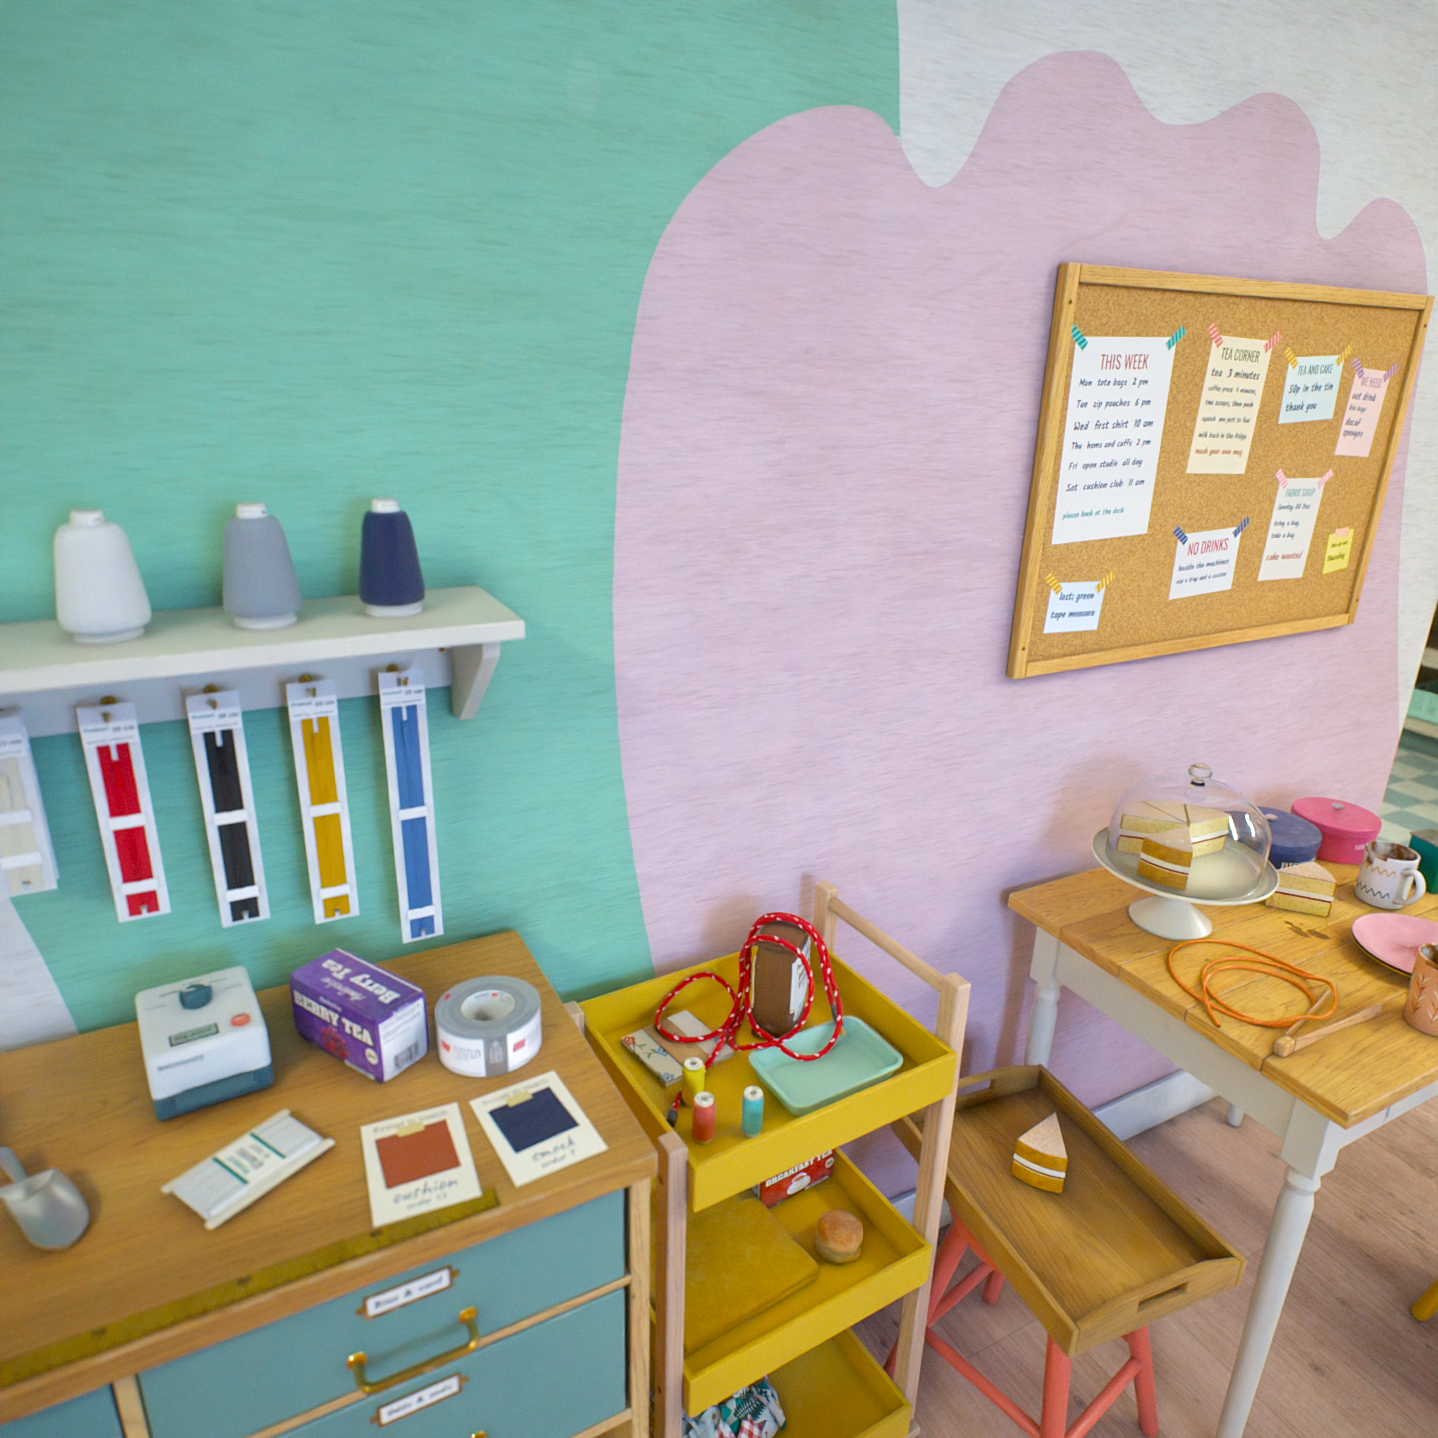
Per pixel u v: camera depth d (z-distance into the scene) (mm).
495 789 1244
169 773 1058
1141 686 1780
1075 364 1458
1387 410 1850
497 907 1297
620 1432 1119
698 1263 1378
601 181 1079
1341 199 1634
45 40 834
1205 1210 2049
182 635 925
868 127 1205
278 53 911
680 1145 1091
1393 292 1741
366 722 1141
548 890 1326
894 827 1596
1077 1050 2047
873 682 1481
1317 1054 1362
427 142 989
